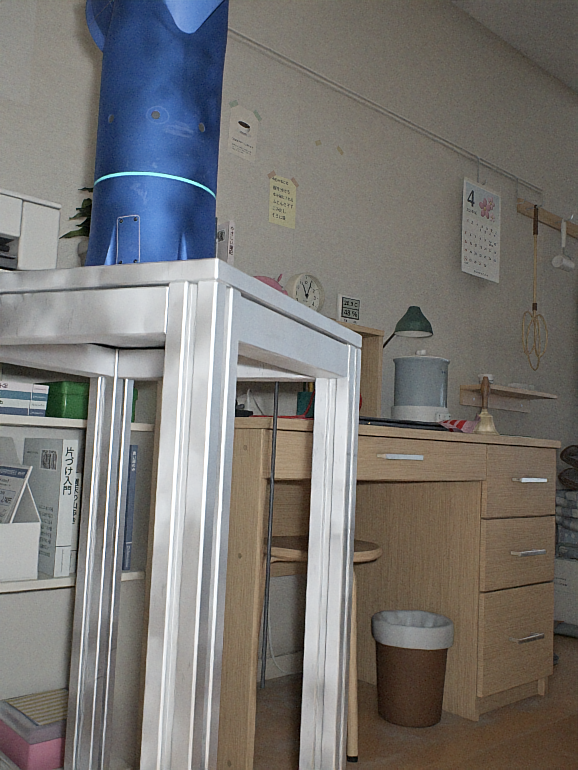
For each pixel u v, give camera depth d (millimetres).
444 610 1927
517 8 2824
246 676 1373
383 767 1540
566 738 1747
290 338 642
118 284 546
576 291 3388
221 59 749
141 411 1553
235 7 2093
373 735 1711
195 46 713
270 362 672
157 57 697
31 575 1346
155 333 531
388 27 2545
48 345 800
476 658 1843
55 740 1427
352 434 807
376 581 2110
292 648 2161
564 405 3280
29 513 1399
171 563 507
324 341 722
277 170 2181
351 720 1568
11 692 1578
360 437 1560
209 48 726
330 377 786
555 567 2885
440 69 2739
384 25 2531
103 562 891
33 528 1351
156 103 694
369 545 1741
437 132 2714
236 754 1374
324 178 2312
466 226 2747
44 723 1430
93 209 717
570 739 1742
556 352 3247
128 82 699
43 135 1701
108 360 898
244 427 1439
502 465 1918
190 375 521
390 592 2068
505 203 3008
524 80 3139
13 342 613
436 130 2710
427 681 1775
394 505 2085
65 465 1401
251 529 1400
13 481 1424
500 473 1911
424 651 1773
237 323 543
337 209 2346
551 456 2087
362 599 2143
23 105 1671
